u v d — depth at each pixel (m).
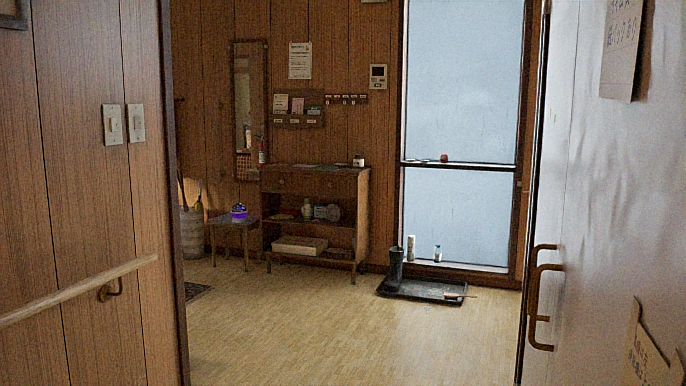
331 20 3.674
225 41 3.990
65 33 1.343
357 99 3.703
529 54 3.273
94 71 1.451
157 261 1.782
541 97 1.418
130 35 1.578
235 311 3.188
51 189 1.339
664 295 0.243
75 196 1.419
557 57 1.040
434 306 3.284
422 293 3.486
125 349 1.651
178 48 4.145
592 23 0.553
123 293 1.628
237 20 3.923
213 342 2.773
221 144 4.169
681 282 0.220
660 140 0.268
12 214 1.232
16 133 1.228
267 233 3.890
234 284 3.655
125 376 1.657
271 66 3.897
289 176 3.650
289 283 3.685
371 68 3.612
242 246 4.278
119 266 1.507
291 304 3.306
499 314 3.157
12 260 1.239
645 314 0.273
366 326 2.990
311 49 3.763
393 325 3.004
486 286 3.631
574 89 0.697
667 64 0.262
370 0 3.508
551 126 1.100
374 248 3.881
